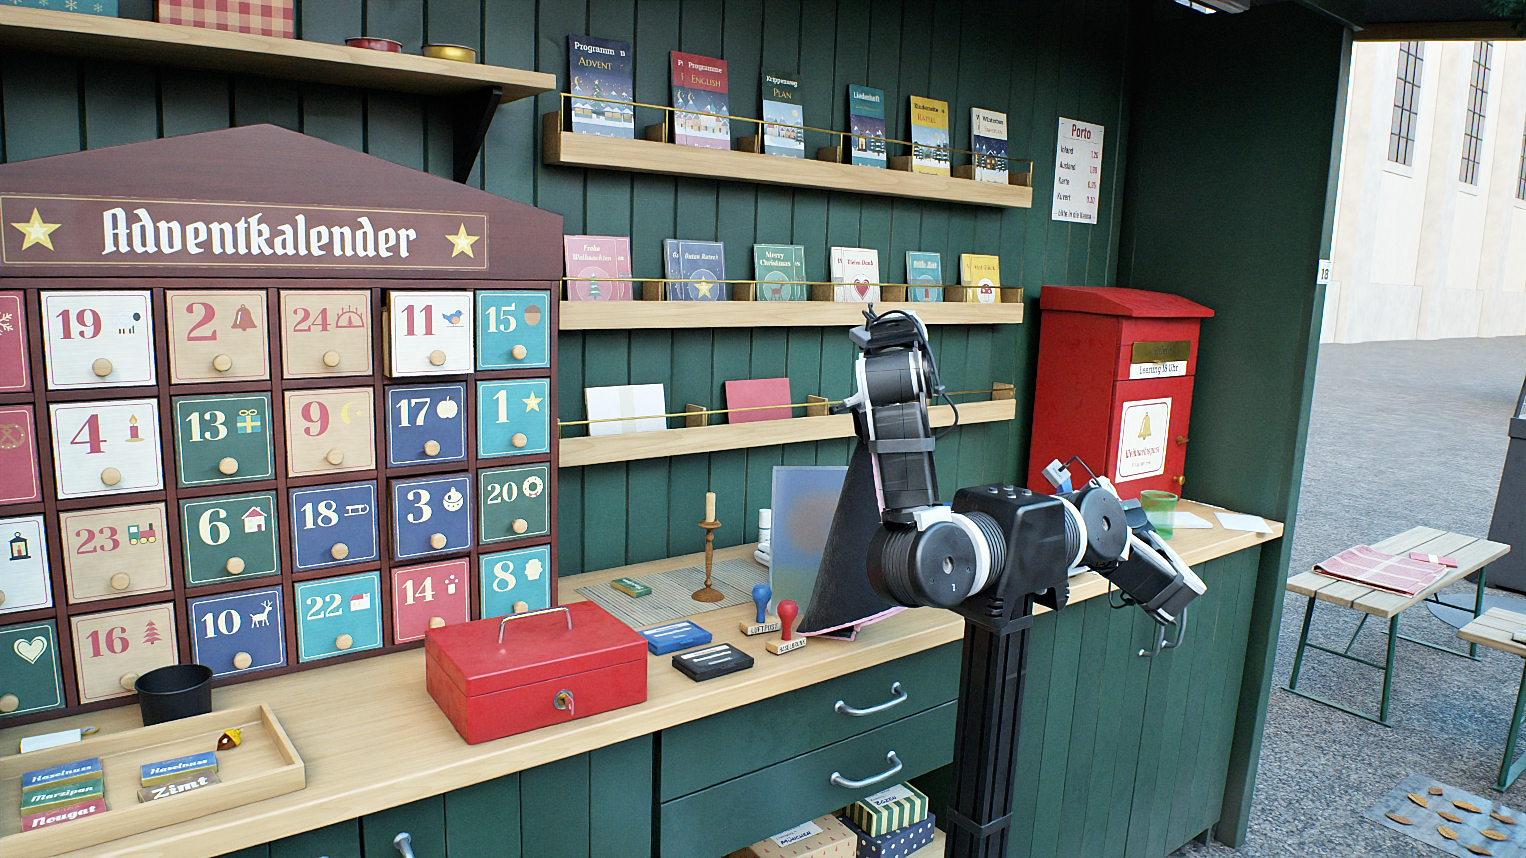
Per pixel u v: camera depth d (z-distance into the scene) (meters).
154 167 1.144
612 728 1.254
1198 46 2.462
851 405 1.386
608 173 1.728
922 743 1.703
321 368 1.298
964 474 2.454
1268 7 2.308
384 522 1.386
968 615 1.198
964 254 2.309
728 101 1.854
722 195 1.881
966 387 2.405
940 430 2.373
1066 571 1.229
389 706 1.259
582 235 1.707
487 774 1.154
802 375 2.077
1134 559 1.322
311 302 1.276
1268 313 2.379
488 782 1.196
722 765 1.426
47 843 0.896
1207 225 2.488
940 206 2.247
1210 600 2.282
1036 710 1.904
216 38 1.156
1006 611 1.169
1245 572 2.373
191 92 1.316
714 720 1.403
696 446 1.853
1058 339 2.420
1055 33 2.399
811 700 1.516
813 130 1.905
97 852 0.913
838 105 2.018
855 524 1.493
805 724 1.517
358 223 1.301
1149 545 1.432
